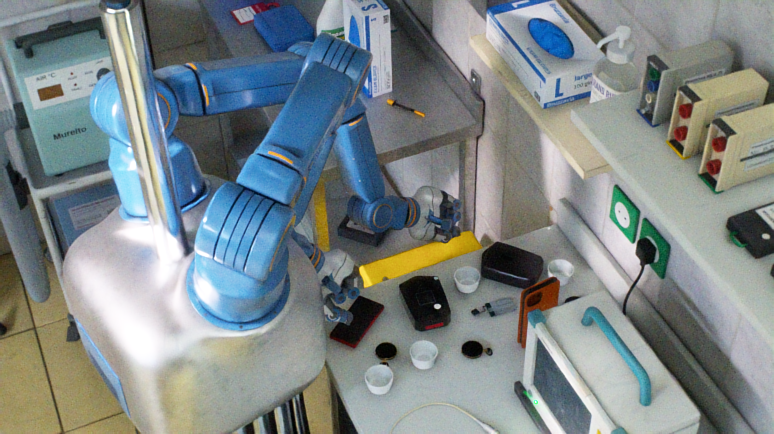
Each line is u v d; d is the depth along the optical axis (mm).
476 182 2880
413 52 2919
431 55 2864
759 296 1454
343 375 2173
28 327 3487
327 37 1782
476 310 2274
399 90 2806
